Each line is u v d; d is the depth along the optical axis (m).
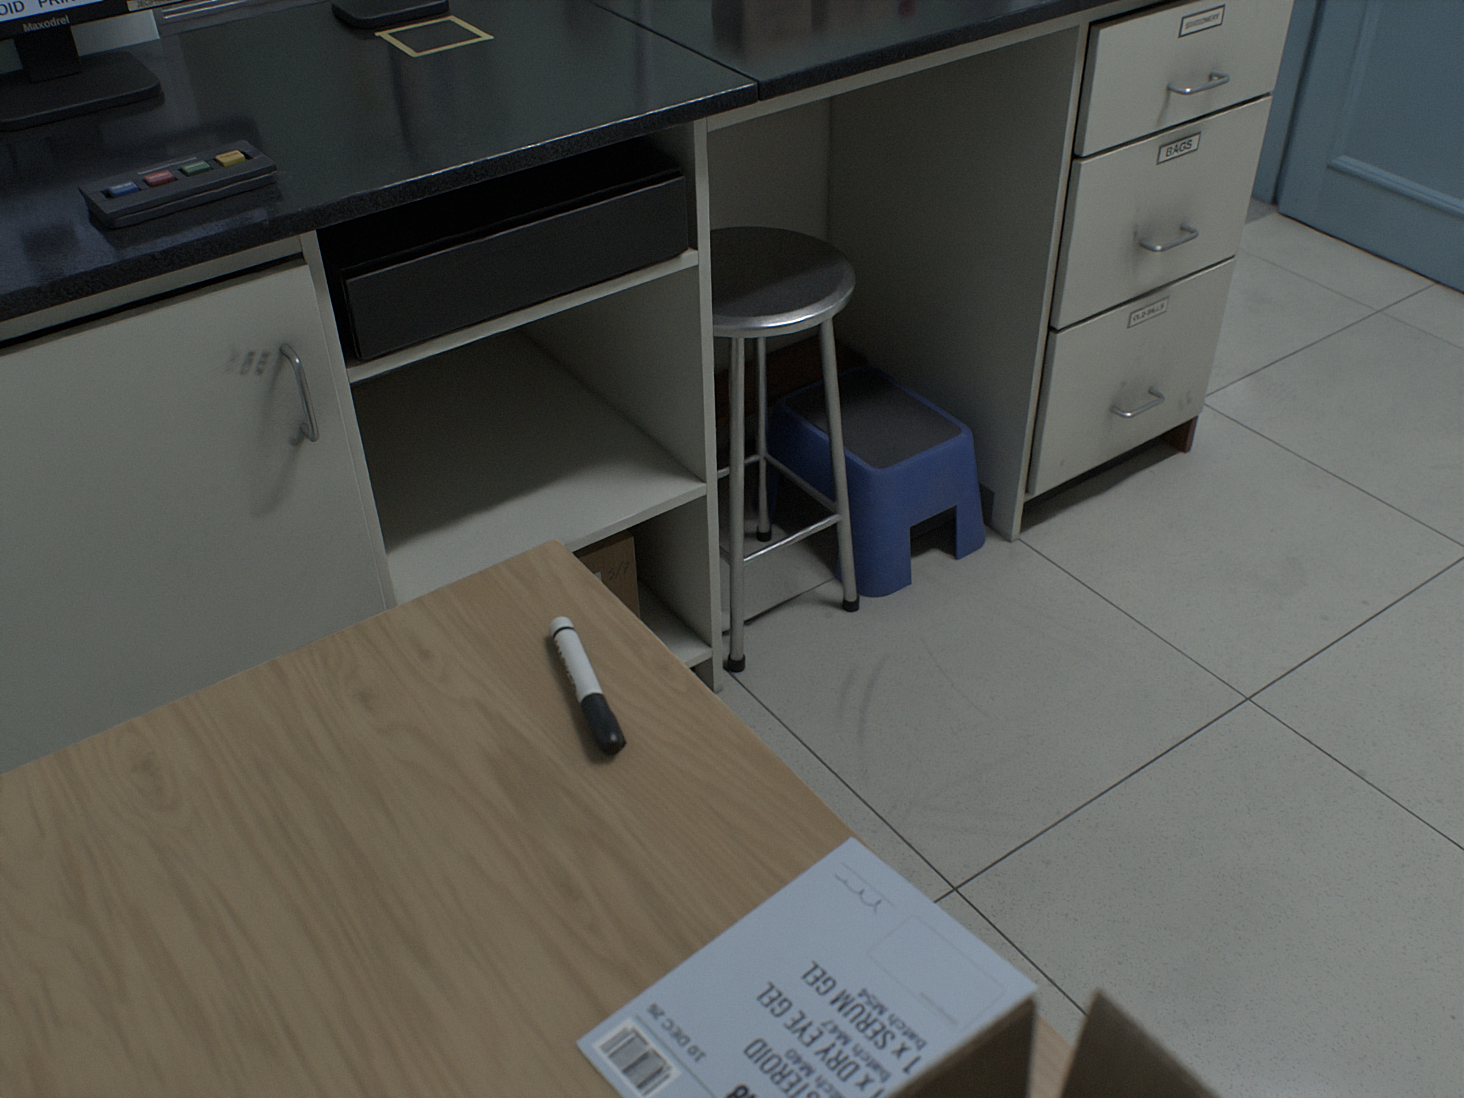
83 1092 0.711
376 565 1.642
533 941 0.780
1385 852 1.890
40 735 1.469
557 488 1.900
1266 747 2.045
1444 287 3.123
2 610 1.372
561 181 1.586
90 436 1.335
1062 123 1.969
